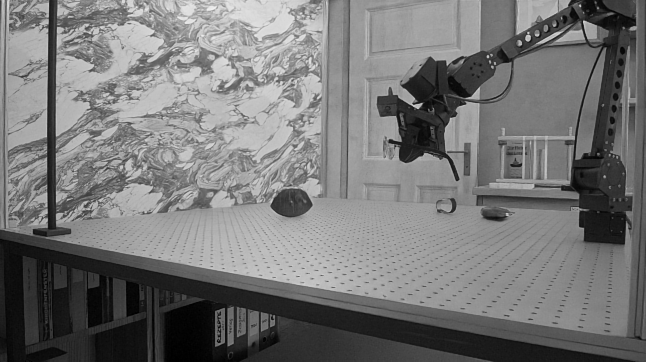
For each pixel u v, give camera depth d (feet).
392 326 1.983
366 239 3.531
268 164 6.676
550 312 1.786
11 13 3.763
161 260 2.672
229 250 3.019
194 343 6.608
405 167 10.857
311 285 2.171
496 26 10.349
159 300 5.653
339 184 11.853
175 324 6.795
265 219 4.699
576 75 9.565
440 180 10.449
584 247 3.252
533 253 3.019
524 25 10.007
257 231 3.875
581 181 3.544
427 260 2.774
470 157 10.104
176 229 3.901
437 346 1.883
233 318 6.794
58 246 3.247
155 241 3.293
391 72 10.975
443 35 10.359
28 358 4.500
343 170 11.839
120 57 4.647
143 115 4.903
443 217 5.089
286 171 7.038
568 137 8.408
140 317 5.393
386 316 1.961
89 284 4.864
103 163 4.533
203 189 5.651
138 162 4.871
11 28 3.769
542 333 1.644
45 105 4.038
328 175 12.008
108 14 4.514
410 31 10.743
